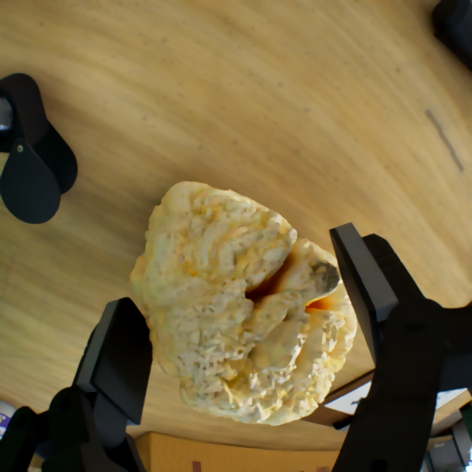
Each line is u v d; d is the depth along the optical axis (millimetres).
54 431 61
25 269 141
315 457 345
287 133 114
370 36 91
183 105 104
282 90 104
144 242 137
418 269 163
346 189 130
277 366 84
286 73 100
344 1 83
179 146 113
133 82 97
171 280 85
